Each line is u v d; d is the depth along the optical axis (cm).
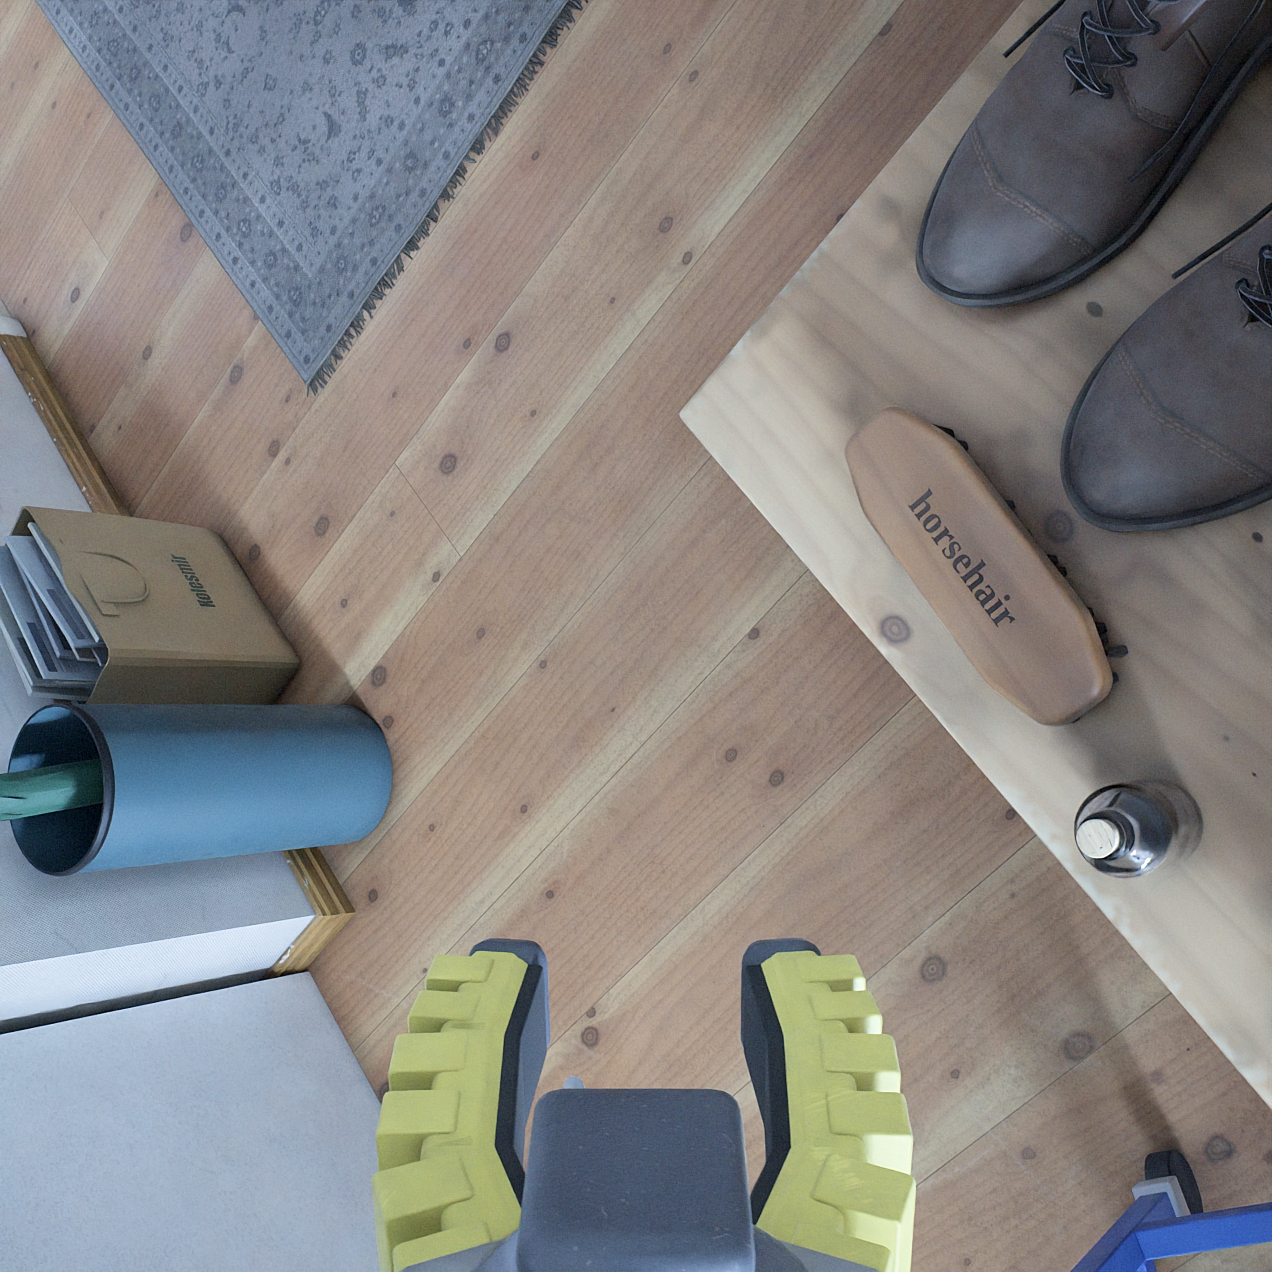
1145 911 62.9
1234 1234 109.3
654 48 172.3
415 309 194.4
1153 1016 132.8
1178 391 58.7
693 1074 162.5
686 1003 163.5
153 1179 161.3
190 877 182.5
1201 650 62.0
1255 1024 60.0
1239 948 60.6
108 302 237.2
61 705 161.0
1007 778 66.9
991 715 67.5
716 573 163.6
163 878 179.4
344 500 201.1
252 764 173.0
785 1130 19.9
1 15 261.3
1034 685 61.9
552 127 181.3
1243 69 60.4
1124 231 63.8
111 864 162.0
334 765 184.0
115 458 234.1
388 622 194.8
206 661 190.1
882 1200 18.2
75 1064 165.6
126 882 174.9
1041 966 139.3
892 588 70.8
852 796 152.2
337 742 186.1
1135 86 59.3
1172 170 62.6
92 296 240.1
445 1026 22.1
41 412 237.7
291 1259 165.2
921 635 69.8
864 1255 17.3
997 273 65.3
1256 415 57.0
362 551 198.5
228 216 218.5
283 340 209.7
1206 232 62.7
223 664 192.8
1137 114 60.0
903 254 71.3
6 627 183.4
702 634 164.4
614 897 170.2
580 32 179.3
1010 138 63.5
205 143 222.7
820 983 23.0
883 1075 20.8
